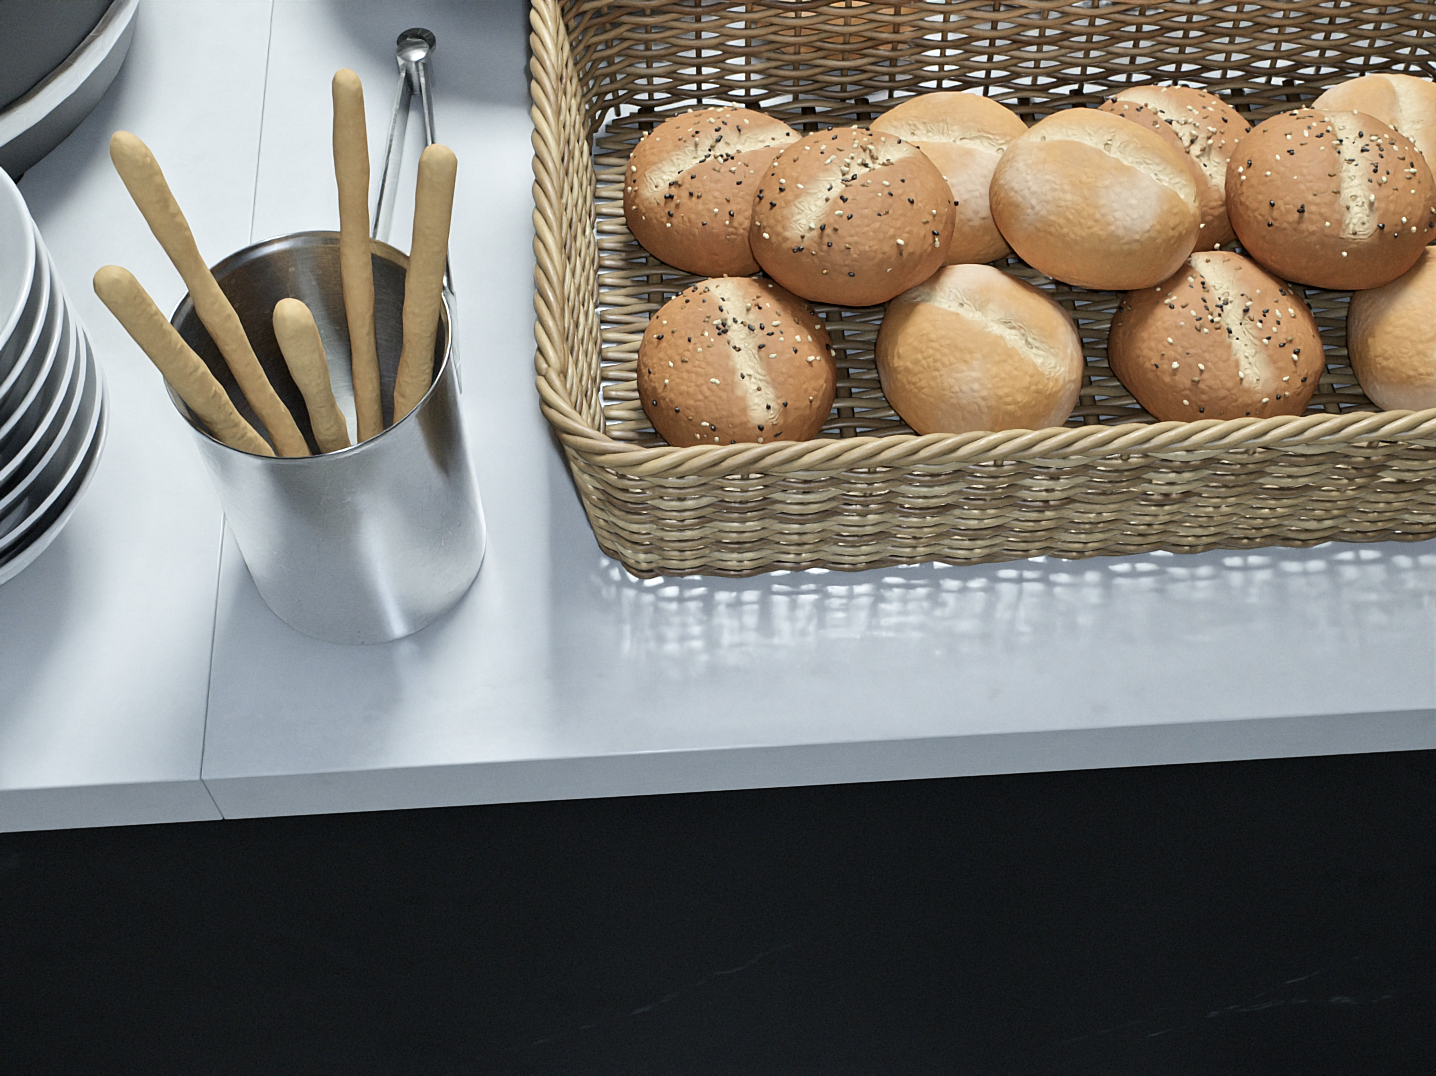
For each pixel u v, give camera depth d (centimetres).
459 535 69.7
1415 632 72.4
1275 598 73.1
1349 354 76.7
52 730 69.7
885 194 71.9
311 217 83.4
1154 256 72.5
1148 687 71.0
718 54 84.5
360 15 90.4
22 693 70.5
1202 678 71.2
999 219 74.4
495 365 79.0
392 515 64.9
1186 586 73.4
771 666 71.3
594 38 82.4
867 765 71.7
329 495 62.5
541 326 66.6
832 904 90.8
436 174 57.8
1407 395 74.0
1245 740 72.0
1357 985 108.5
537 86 73.0
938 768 72.4
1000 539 71.6
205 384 59.9
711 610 72.7
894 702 70.6
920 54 85.3
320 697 70.5
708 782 72.0
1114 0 83.7
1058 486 66.9
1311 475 68.1
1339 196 72.4
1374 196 72.3
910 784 78.7
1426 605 73.0
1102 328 79.7
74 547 74.0
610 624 72.3
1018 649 71.8
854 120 86.3
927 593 73.1
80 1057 103.9
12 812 70.1
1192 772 79.7
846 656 71.6
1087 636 72.2
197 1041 102.8
